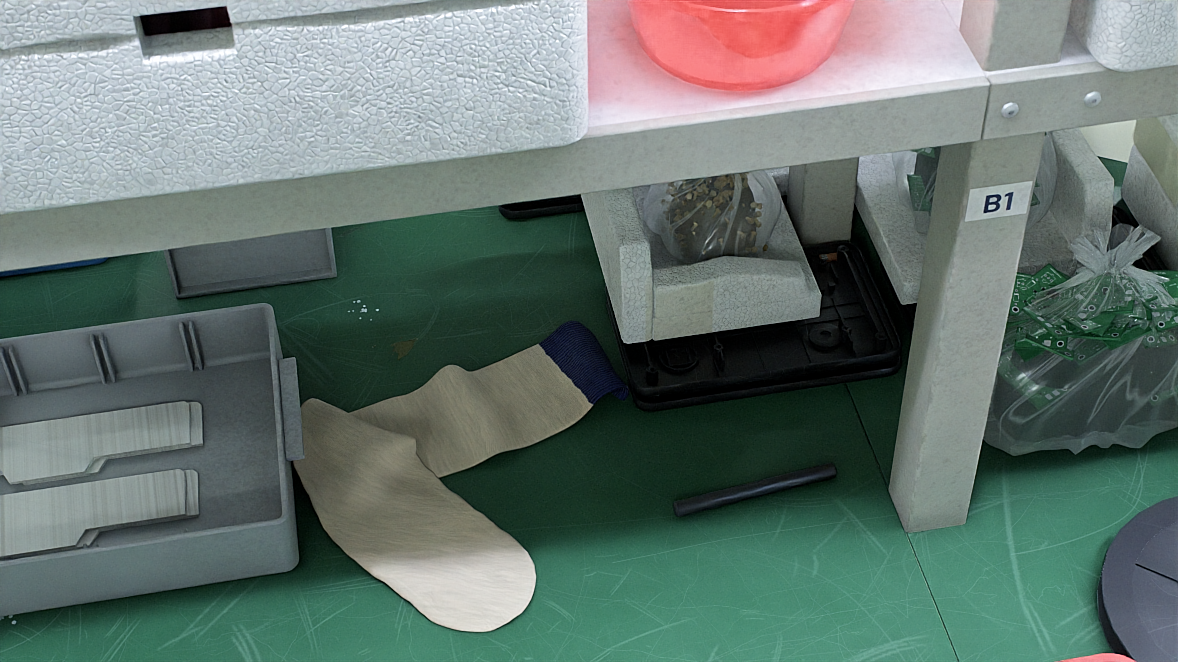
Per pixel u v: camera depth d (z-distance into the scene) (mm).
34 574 1039
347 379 1204
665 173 841
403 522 1107
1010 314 1091
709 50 866
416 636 1046
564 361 1203
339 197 815
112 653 1042
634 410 1177
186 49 745
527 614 1056
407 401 1184
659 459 1145
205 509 1116
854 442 1152
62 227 798
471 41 759
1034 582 1066
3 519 1108
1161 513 1082
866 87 841
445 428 1165
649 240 1226
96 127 758
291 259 1270
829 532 1097
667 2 897
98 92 745
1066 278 1099
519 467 1142
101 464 1143
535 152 818
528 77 779
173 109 758
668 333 1181
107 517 1107
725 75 850
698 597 1063
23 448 1151
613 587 1070
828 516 1107
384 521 1108
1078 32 861
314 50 749
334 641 1045
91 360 1192
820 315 1215
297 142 781
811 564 1079
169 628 1054
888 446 1149
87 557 1037
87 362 1192
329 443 1145
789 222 1237
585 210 1278
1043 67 850
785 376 1176
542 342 1222
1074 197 1194
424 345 1226
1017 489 1120
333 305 1258
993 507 1109
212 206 805
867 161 1285
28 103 743
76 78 738
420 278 1277
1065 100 856
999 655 1028
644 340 1181
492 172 821
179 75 746
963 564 1077
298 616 1059
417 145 794
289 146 782
